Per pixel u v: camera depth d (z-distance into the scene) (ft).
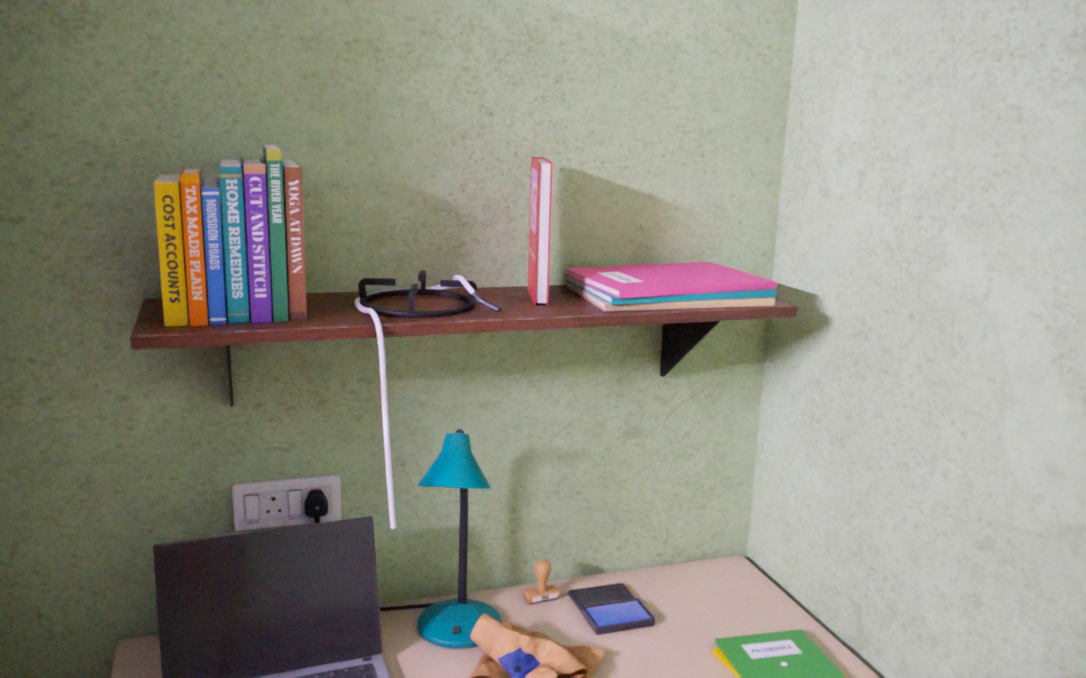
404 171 4.977
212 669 4.621
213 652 4.624
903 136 4.662
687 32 5.278
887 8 4.723
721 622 5.432
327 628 4.823
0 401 4.638
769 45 5.454
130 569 5.049
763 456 6.064
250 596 4.690
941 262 4.460
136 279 4.694
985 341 4.226
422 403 5.336
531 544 5.790
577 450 5.727
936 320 4.512
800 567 5.728
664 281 4.955
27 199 4.453
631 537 6.008
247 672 4.680
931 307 4.539
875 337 4.946
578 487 5.794
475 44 4.928
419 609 5.471
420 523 5.519
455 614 5.282
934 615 4.634
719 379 5.919
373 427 5.280
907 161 4.644
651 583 5.849
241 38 4.570
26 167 4.419
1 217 4.438
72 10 4.318
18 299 4.549
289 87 4.694
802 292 5.554
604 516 5.905
